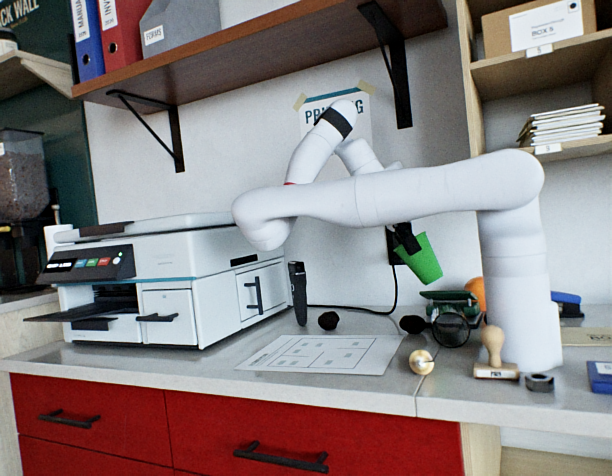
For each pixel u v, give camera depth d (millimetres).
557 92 973
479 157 633
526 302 628
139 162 1585
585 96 950
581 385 574
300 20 943
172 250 930
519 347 636
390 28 1022
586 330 785
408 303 1176
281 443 720
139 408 869
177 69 1146
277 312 1198
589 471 935
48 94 1755
